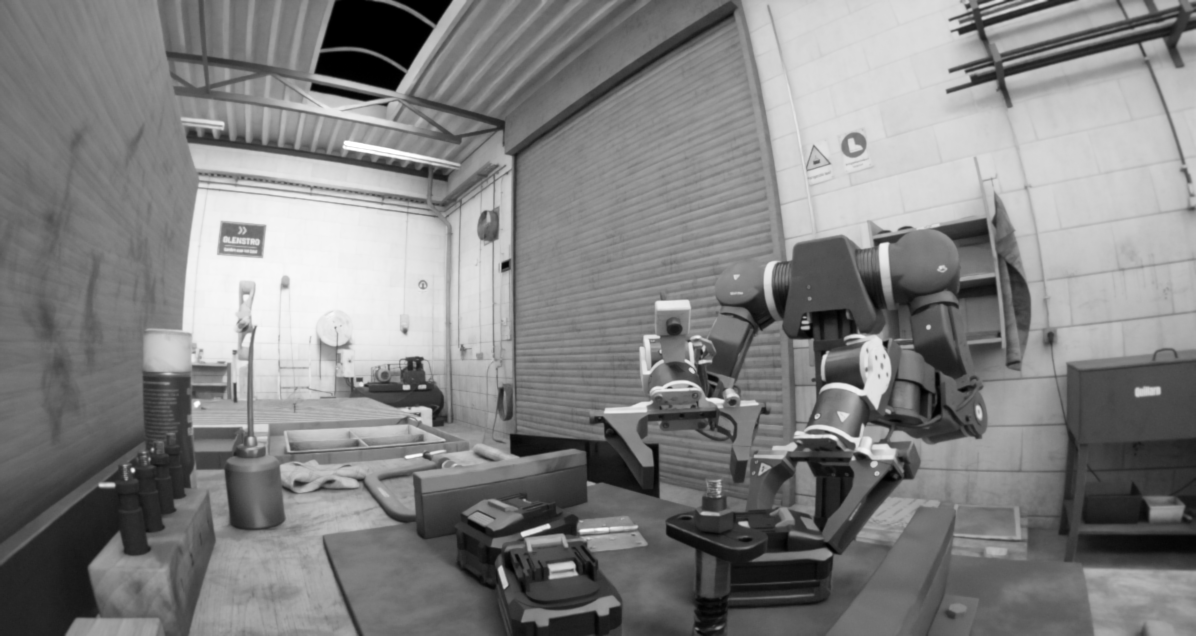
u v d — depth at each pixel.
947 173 2.027
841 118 2.551
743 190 3.131
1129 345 1.201
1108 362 1.126
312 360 6.319
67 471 0.240
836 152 2.593
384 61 5.132
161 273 0.609
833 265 0.617
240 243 5.746
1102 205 1.316
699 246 3.438
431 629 0.282
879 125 2.347
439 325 7.732
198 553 0.303
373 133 6.189
